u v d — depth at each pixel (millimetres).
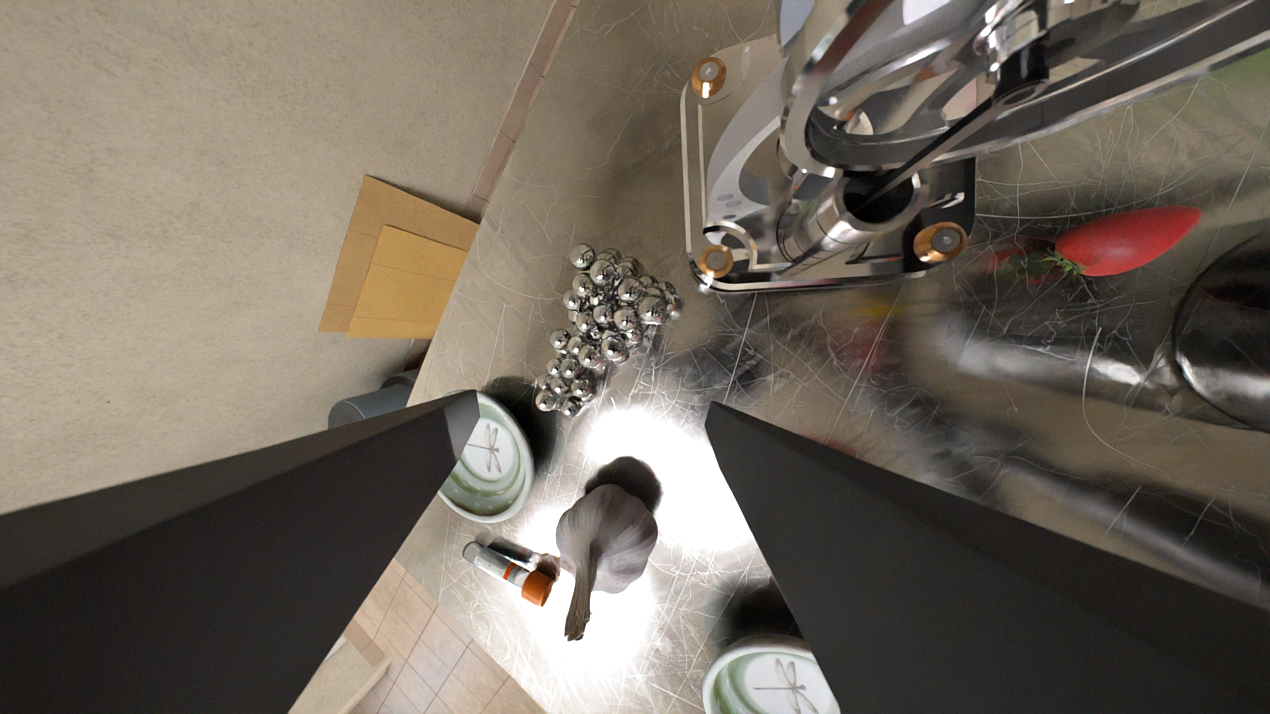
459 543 216
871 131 91
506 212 179
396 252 998
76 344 557
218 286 690
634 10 147
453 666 1566
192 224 604
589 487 178
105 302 561
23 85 400
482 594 214
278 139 644
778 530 52
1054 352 110
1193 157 95
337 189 788
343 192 804
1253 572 98
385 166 856
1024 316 112
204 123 549
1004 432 117
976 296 117
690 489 160
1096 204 103
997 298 115
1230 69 91
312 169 722
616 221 159
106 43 432
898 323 126
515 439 180
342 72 671
